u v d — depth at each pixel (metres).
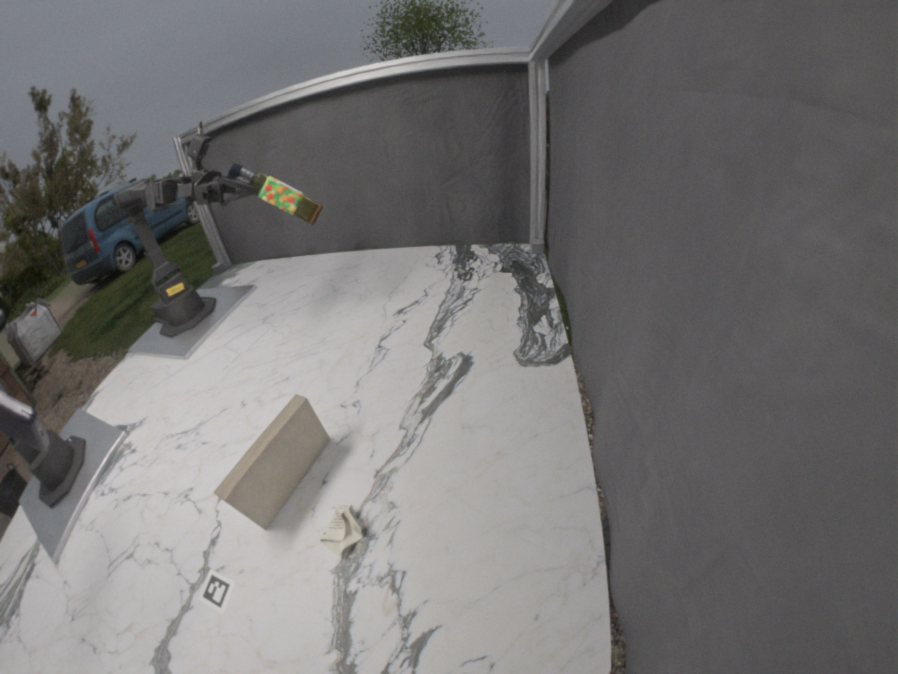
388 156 0.876
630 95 0.257
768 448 0.109
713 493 0.147
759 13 0.064
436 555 0.328
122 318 2.978
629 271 0.314
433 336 0.664
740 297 0.138
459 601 0.282
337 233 1.056
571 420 0.466
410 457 0.443
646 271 0.264
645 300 0.268
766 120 0.094
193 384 0.598
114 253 4.370
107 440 0.440
